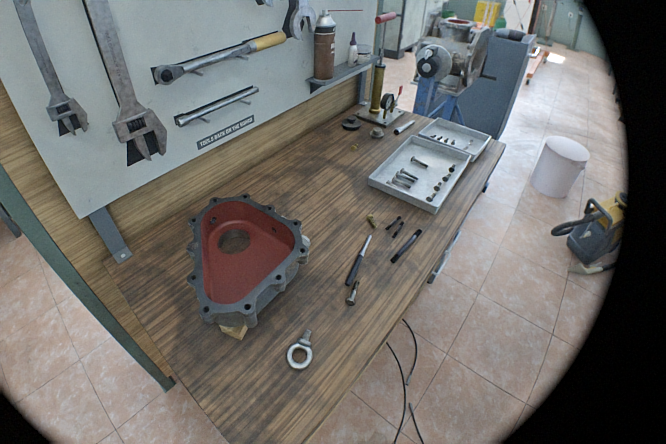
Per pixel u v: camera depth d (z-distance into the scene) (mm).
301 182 924
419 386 1152
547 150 1874
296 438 428
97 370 1269
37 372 1242
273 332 570
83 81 536
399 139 1081
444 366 1202
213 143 822
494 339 1260
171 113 697
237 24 726
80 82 533
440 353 1248
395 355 1259
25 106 481
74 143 568
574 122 2729
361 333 556
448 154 982
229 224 756
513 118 2837
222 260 670
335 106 1246
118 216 737
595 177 2053
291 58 906
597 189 1946
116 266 714
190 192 875
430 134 1090
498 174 2178
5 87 448
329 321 580
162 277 684
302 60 944
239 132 875
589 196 1901
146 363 1029
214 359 535
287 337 561
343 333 559
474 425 996
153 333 578
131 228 778
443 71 1396
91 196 635
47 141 530
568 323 1241
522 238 1693
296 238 617
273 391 486
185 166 825
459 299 1442
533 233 1713
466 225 1818
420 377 1180
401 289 622
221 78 757
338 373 502
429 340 1300
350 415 1096
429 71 1375
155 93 650
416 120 1184
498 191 2033
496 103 2016
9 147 510
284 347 546
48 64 464
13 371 1229
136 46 581
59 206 621
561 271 1479
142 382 1231
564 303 1330
